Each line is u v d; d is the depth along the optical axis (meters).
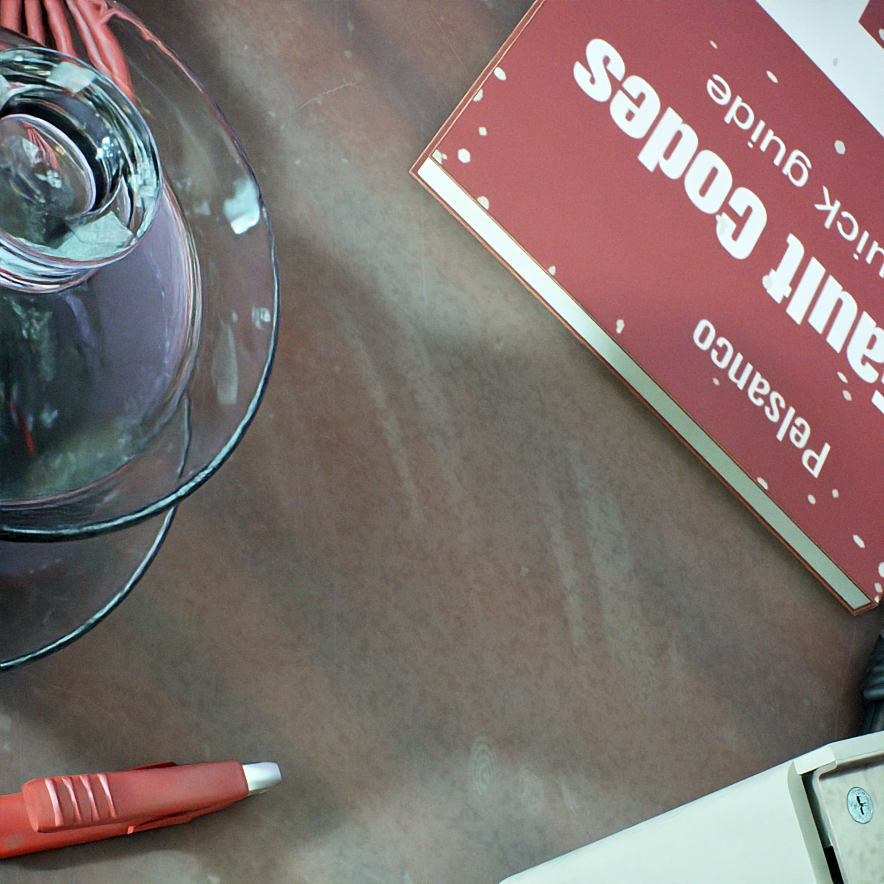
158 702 0.406
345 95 0.490
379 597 0.445
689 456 0.514
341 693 0.431
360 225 0.478
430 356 0.477
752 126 0.560
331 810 0.420
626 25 0.545
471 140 0.496
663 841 0.356
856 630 0.527
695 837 0.351
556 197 0.506
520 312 0.498
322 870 0.413
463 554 0.462
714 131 0.550
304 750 0.421
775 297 0.540
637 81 0.539
